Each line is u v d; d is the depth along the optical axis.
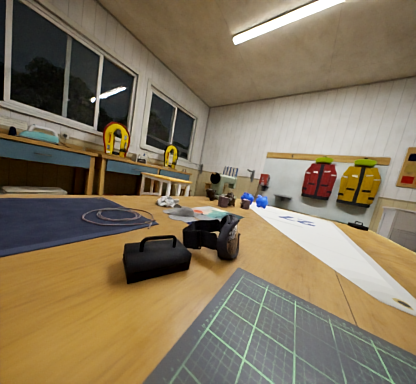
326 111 2.809
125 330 0.178
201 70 2.913
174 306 0.222
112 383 0.134
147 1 1.882
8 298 0.190
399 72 2.202
